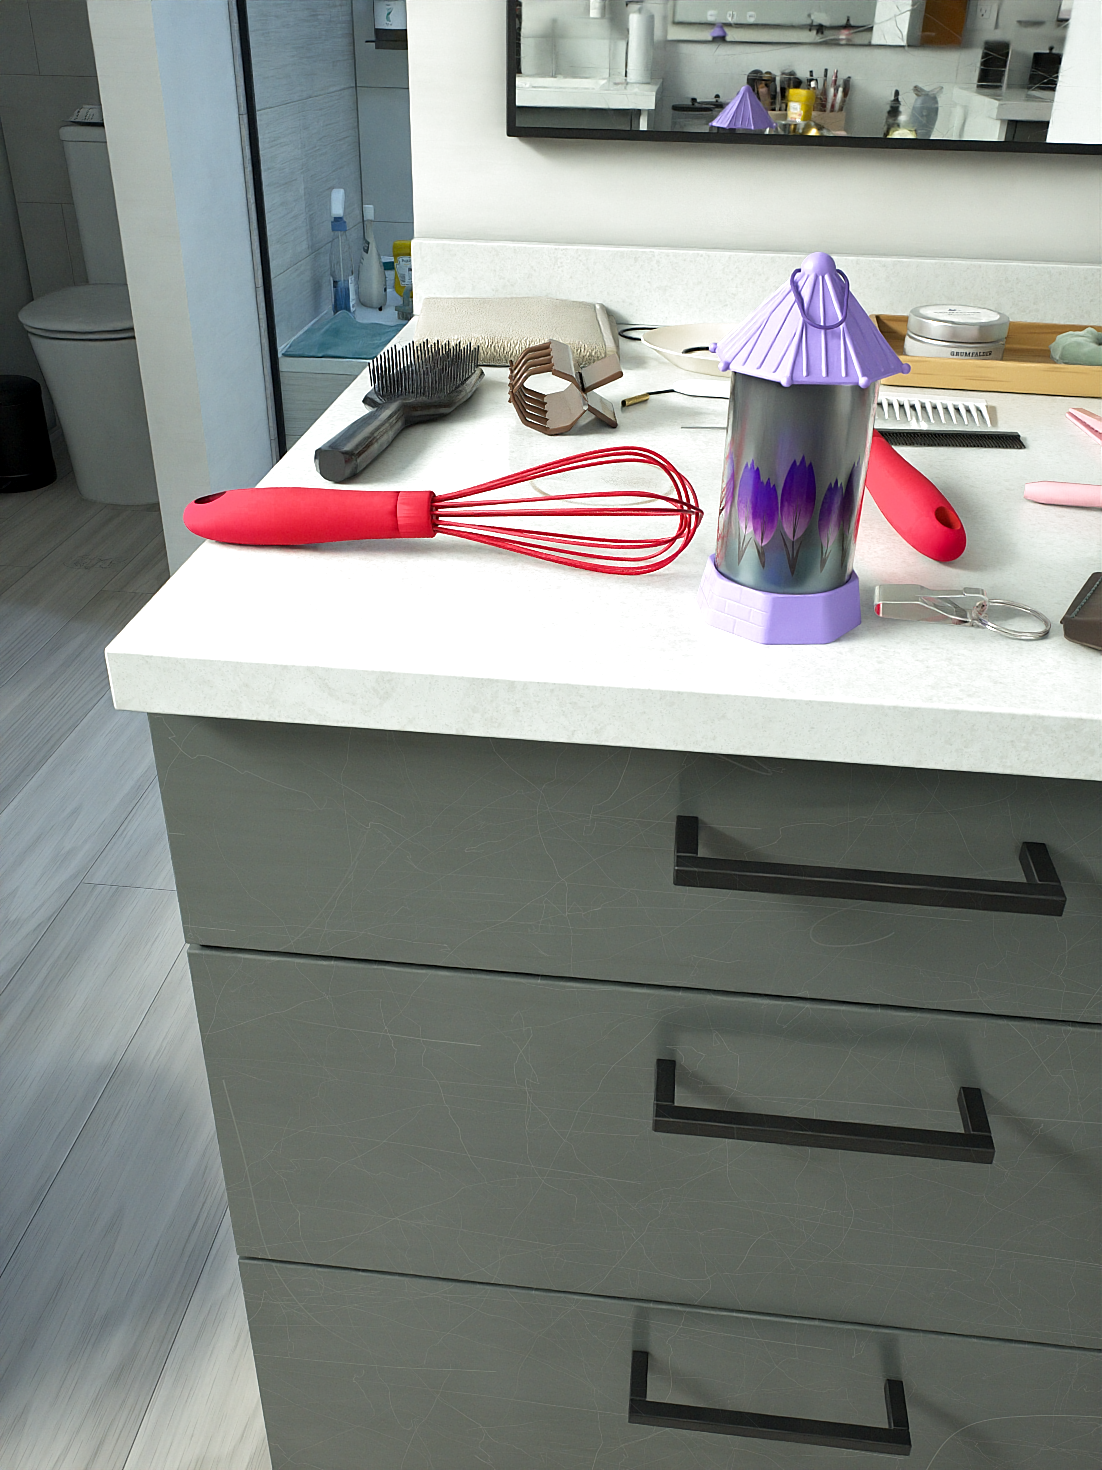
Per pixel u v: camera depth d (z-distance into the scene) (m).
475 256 1.033
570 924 0.596
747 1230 0.689
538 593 0.574
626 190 1.011
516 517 0.657
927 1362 0.729
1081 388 0.872
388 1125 0.679
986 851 0.550
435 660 0.514
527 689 0.506
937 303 1.013
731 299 1.029
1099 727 0.487
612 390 0.872
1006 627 0.552
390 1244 0.729
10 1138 1.379
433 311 0.989
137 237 2.053
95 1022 1.536
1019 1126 0.629
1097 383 0.868
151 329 2.126
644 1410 0.721
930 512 0.608
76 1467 1.074
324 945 0.619
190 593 0.567
